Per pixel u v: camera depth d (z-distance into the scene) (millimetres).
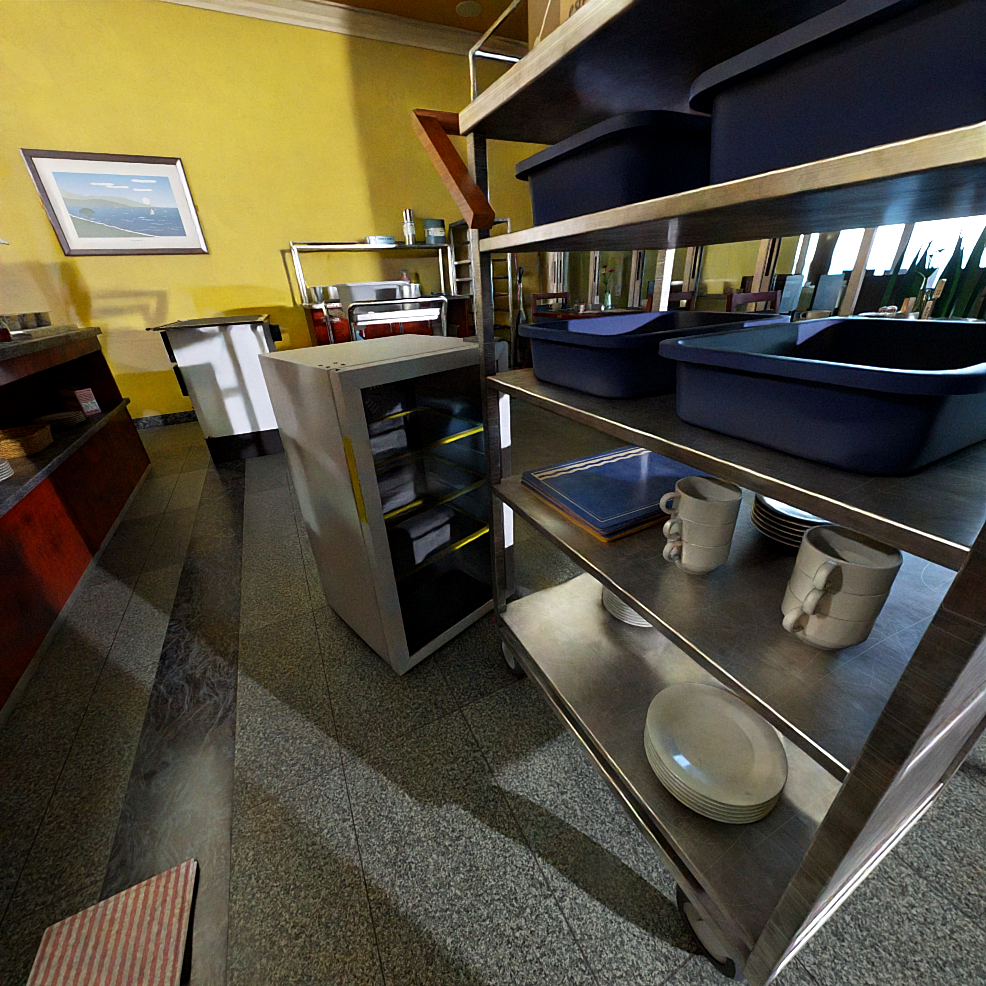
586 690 877
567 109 592
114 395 2564
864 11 277
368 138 3608
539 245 635
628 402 612
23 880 824
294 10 3106
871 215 455
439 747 1024
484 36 590
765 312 2398
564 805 899
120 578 1705
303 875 811
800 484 358
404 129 3700
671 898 757
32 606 1354
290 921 753
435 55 3605
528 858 819
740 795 631
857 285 2388
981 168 241
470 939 722
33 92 2731
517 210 4397
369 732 1066
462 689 1167
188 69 2997
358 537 1048
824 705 430
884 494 336
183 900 775
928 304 1724
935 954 682
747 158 378
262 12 3047
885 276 2876
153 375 3546
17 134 2765
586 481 864
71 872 832
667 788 685
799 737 409
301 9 3113
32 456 1687
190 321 2833
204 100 3089
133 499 2370
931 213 466
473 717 1090
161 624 1453
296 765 1000
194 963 711
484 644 1308
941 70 267
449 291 4390
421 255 4140
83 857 854
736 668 475
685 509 581
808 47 311
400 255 4056
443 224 3909
